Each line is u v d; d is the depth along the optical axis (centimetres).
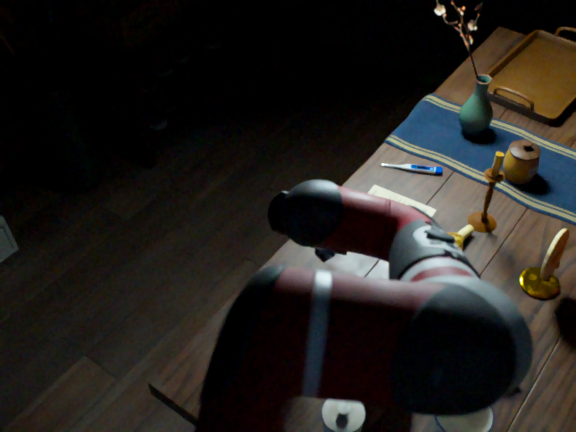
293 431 112.1
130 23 231.4
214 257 234.7
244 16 285.9
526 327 55.4
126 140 264.3
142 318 218.0
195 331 214.2
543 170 152.9
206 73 288.0
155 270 231.3
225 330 54.1
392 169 154.2
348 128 280.0
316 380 52.4
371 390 52.6
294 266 135.7
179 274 229.9
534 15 335.9
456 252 70.6
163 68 258.6
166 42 244.2
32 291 226.3
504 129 162.7
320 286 53.6
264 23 303.7
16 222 247.8
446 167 154.3
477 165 154.4
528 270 133.0
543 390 116.2
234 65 292.0
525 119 165.3
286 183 258.7
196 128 282.0
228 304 129.7
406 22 334.0
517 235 140.0
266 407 51.6
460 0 347.0
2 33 203.0
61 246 239.5
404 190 149.6
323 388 53.0
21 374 205.1
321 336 51.6
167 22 247.4
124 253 236.7
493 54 184.2
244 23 282.2
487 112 155.1
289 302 52.8
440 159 156.0
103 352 209.7
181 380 118.9
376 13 340.1
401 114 285.5
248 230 242.9
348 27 332.0
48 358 208.7
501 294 56.5
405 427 112.1
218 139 277.0
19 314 220.0
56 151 240.7
